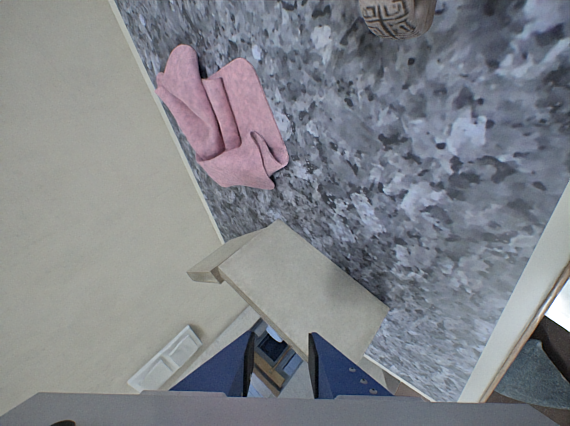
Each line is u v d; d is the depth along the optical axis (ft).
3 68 0.987
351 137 0.676
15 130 1.053
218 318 2.217
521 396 3.898
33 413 0.205
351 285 1.003
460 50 0.438
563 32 0.356
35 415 0.203
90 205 1.313
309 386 4.656
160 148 1.487
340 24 0.542
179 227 1.712
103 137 1.276
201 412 0.210
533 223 0.507
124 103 1.301
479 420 0.206
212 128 0.963
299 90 0.703
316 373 0.421
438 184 0.590
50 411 0.208
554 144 0.425
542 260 0.538
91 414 0.205
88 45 1.145
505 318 0.673
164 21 0.930
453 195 0.581
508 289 0.617
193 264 1.875
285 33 0.638
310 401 0.226
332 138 0.718
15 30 0.983
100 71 1.199
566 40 0.358
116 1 1.069
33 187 1.139
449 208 0.604
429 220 0.657
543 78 0.392
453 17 0.421
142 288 1.639
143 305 1.675
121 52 1.237
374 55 0.531
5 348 1.220
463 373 0.899
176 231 1.704
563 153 0.423
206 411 0.211
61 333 1.374
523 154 0.458
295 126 0.786
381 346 1.180
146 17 0.990
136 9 1.005
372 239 0.834
